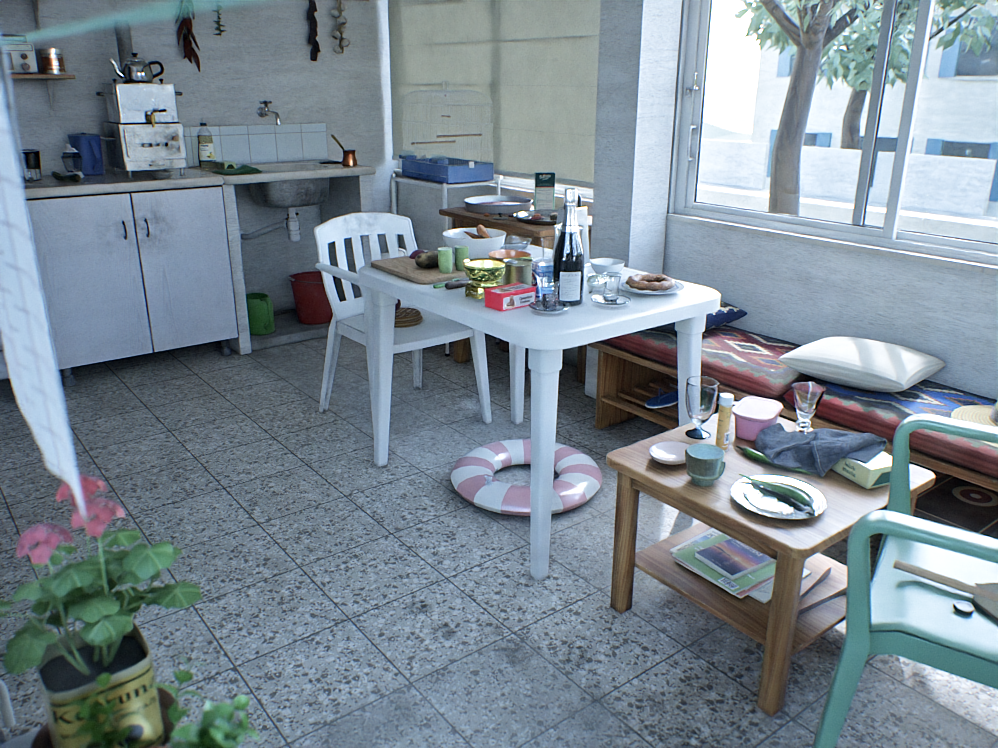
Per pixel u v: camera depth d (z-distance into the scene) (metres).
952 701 1.835
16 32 3.596
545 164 3.788
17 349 0.850
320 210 4.686
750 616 1.896
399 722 1.767
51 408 0.770
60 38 3.701
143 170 4.017
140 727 1.110
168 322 3.824
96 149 3.734
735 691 1.862
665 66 3.080
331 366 3.343
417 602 2.173
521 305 2.246
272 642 2.016
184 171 3.984
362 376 3.823
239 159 4.331
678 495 1.835
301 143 4.514
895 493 1.739
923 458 2.199
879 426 2.287
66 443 0.733
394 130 4.767
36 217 3.379
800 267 2.892
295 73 4.396
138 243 3.652
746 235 3.044
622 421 3.327
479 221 3.558
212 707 0.924
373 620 2.100
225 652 1.980
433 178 3.957
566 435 3.199
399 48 4.556
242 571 2.305
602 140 3.224
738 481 1.849
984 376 2.473
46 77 3.540
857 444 1.897
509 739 1.723
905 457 1.715
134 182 3.569
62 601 1.030
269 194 4.083
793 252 2.902
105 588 1.059
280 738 1.723
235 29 4.149
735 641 2.028
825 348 2.505
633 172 3.130
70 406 3.456
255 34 4.216
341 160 4.692
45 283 3.465
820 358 2.471
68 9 3.690
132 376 3.808
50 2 3.642
